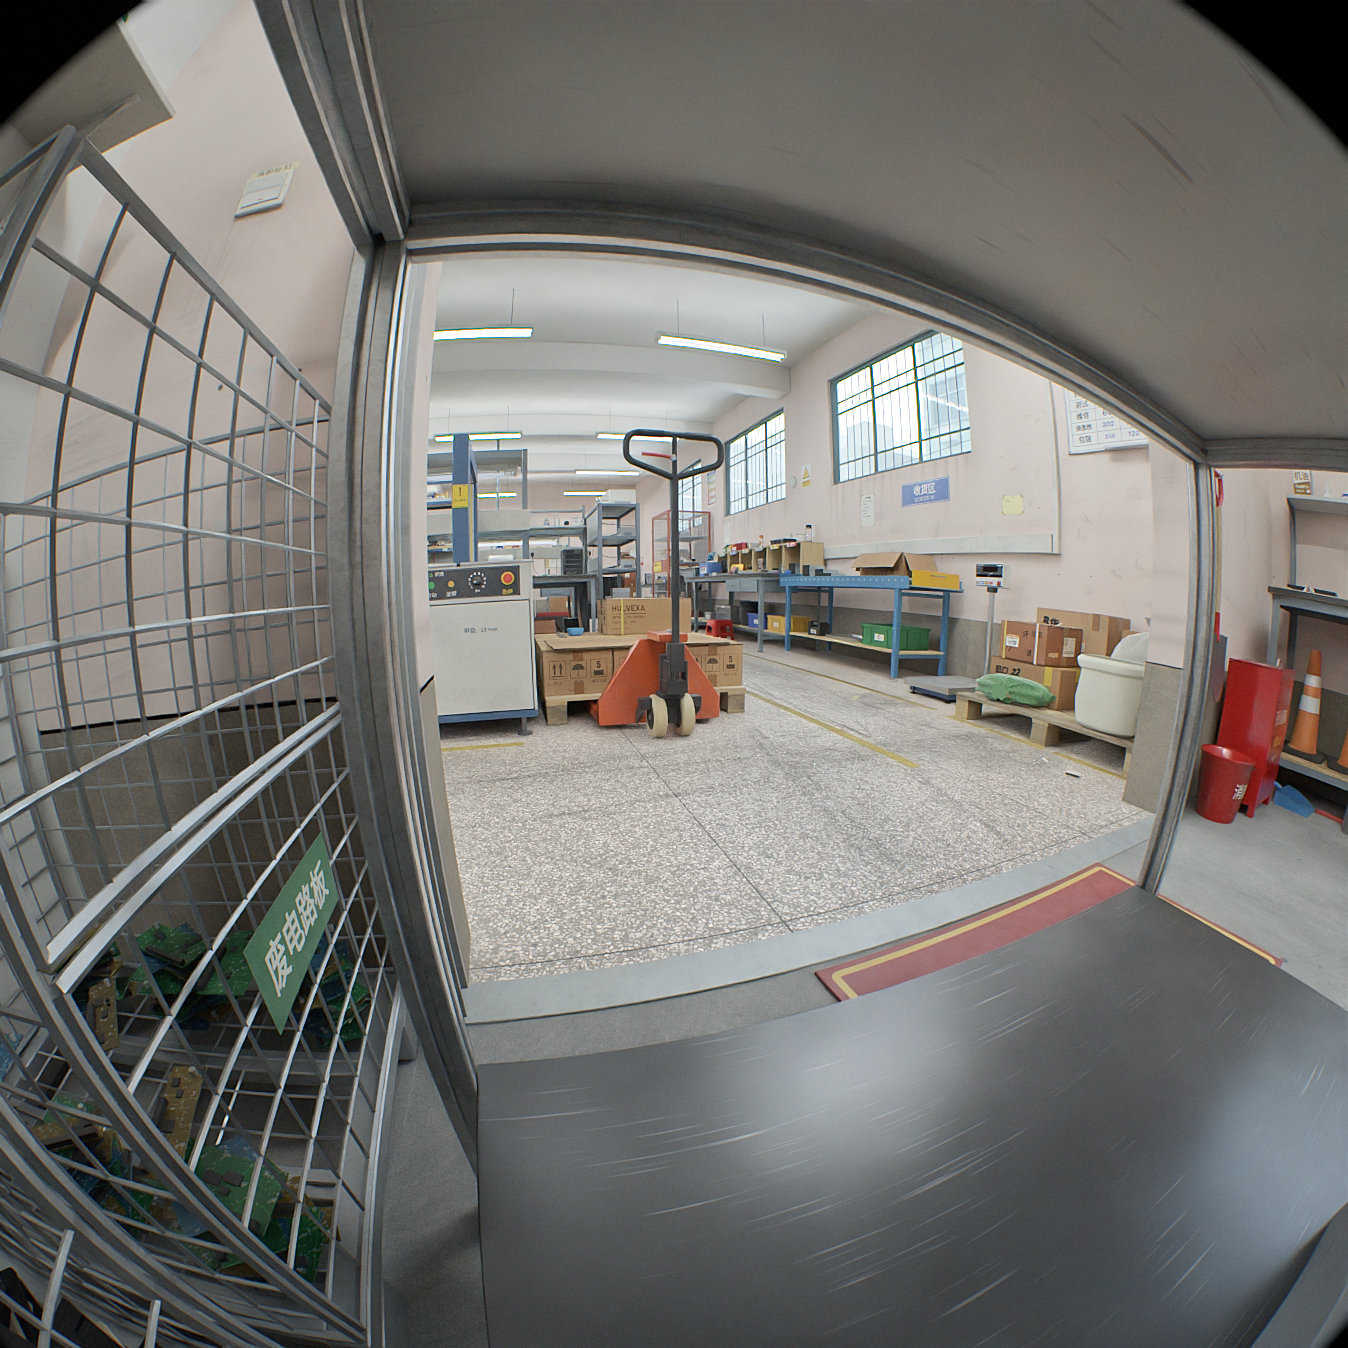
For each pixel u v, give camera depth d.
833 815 1.489
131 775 0.578
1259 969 0.356
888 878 1.136
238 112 0.278
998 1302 0.162
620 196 0.230
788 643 5.271
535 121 0.152
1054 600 2.860
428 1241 0.372
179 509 0.520
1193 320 0.203
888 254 0.273
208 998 0.513
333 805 0.688
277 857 0.361
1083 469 2.427
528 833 1.393
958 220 0.212
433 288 0.600
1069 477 2.544
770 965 0.867
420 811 0.642
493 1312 0.188
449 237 0.222
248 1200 0.178
